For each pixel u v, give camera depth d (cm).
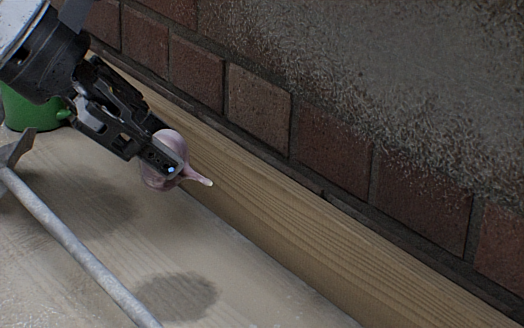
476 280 70.7
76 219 91.1
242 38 88.9
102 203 94.3
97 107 72.2
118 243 87.3
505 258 67.2
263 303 79.3
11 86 75.1
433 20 67.8
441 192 71.1
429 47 68.7
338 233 76.6
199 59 96.1
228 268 84.2
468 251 70.7
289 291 81.2
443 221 71.6
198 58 96.2
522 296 66.7
